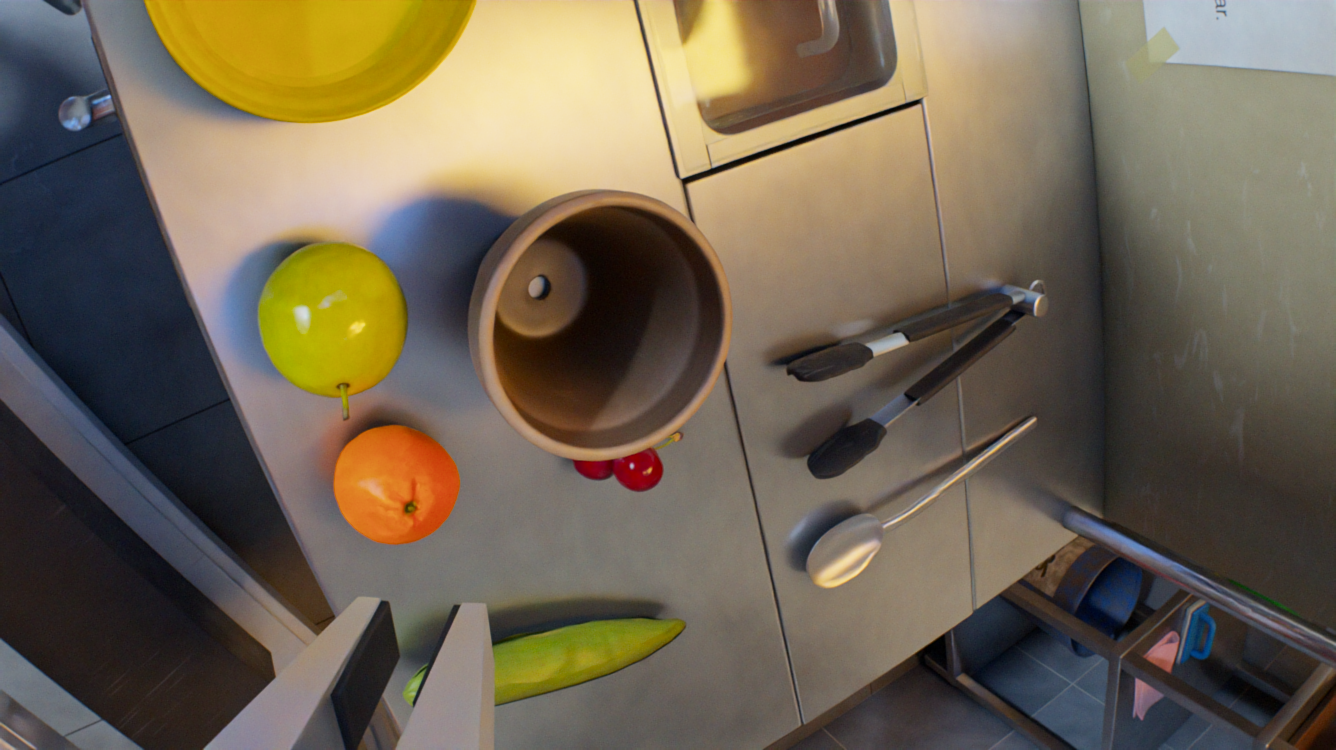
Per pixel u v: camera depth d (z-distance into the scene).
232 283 0.391
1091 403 0.709
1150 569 0.656
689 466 0.535
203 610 1.092
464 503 0.475
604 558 0.525
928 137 0.553
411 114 0.408
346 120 0.395
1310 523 0.567
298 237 0.399
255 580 1.181
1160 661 1.502
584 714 0.552
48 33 0.985
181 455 1.217
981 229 0.595
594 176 0.459
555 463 0.494
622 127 0.458
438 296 0.438
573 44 0.434
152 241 1.124
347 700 0.163
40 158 1.024
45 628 0.949
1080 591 1.715
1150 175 0.597
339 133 0.395
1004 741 1.830
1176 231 0.595
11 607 0.924
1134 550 0.669
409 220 0.422
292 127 0.384
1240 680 1.756
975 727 1.889
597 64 0.442
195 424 1.216
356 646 0.174
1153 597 2.072
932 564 0.666
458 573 0.484
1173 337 0.633
